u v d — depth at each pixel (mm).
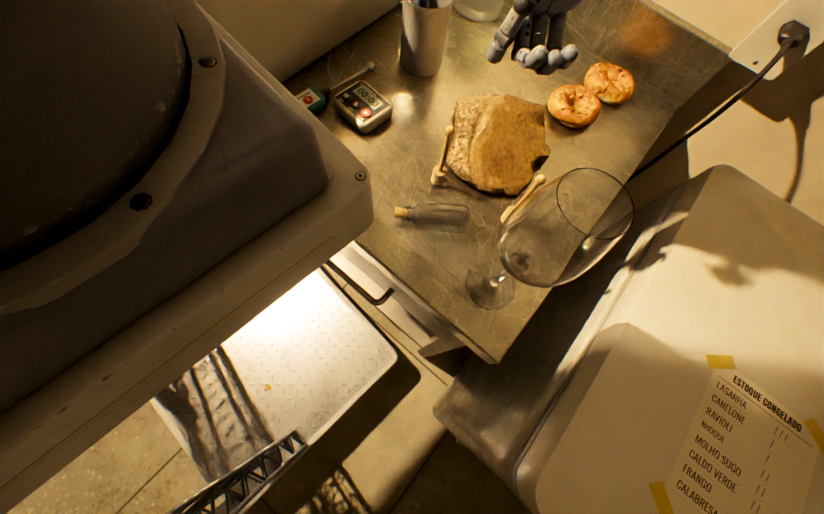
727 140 606
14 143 66
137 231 90
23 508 937
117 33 77
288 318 1032
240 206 111
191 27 116
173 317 120
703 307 442
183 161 97
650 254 502
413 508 1043
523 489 365
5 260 83
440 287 418
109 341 115
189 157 98
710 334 429
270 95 111
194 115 103
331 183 147
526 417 462
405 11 462
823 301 468
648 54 565
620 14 551
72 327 97
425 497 1057
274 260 135
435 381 1186
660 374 403
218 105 106
